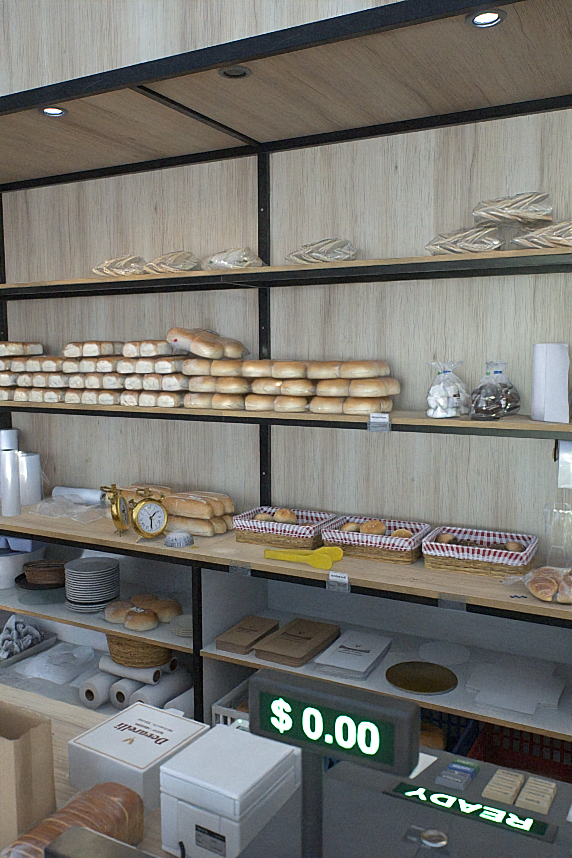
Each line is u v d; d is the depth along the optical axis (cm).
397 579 221.9
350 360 258.1
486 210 220.9
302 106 237.5
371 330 268.3
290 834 76.9
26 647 343.8
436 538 240.3
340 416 242.4
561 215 234.3
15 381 314.9
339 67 204.8
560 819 84.2
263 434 291.1
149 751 114.3
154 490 294.6
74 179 324.4
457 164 248.3
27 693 149.0
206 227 297.8
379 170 261.3
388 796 83.3
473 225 247.6
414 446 264.7
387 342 265.9
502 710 211.5
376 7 176.5
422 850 74.3
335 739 69.4
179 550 255.0
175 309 308.8
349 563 238.7
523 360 244.0
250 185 286.5
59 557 351.8
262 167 280.4
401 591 216.4
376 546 239.7
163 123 254.7
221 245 295.2
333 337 275.7
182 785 98.2
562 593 198.7
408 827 77.9
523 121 237.1
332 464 280.8
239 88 221.0
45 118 248.7
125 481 330.5
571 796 91.2
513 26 179.3
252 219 287.4
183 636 269.0
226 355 276.2
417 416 238.4
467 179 247.2
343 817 79.6
